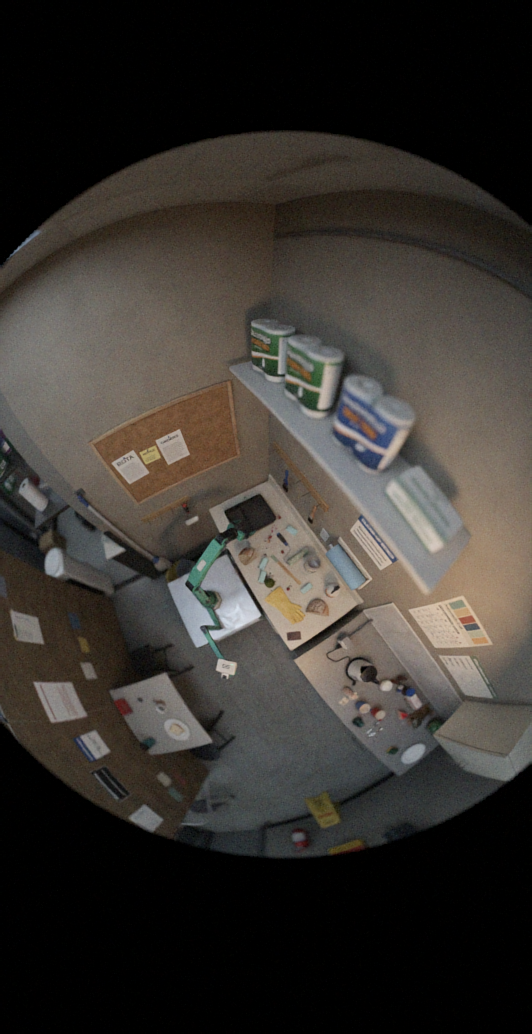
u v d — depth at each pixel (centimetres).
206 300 66.7
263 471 190.2
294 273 59.6
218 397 110.2
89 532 247.7
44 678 45.4
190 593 161.9
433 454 56.2
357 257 37.8
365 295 45.8
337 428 64.0
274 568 160.7
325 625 139.5
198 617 152.2
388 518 54.7
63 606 114.0
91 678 91.7
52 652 70.1
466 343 31.8
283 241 50.5
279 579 156.5
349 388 52.1
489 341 26.4
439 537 45.1
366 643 131.9
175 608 213.4
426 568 47.5
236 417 129.9
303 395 69.8
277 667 188.6
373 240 29.8
